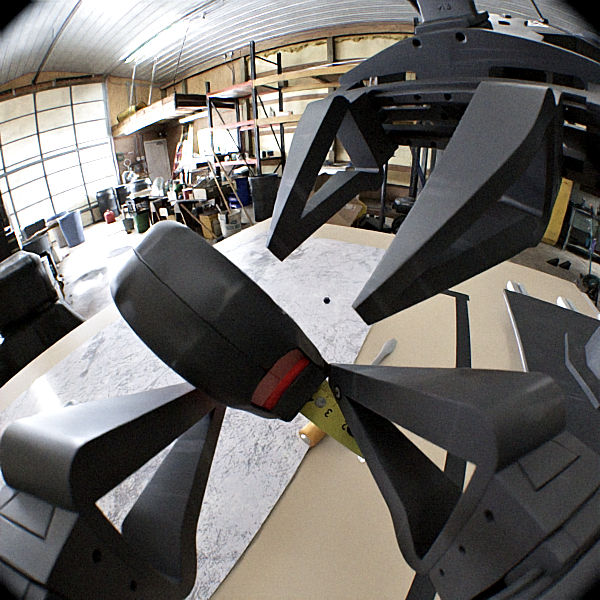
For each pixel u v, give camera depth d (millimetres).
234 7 2733
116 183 6136
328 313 440
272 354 59
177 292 51
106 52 3159
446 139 89
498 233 58
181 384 71
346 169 4291
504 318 411
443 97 70
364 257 631
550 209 57
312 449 247
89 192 5460
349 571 143
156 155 7175
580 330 295
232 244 745
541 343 284
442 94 69
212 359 53
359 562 149
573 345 259
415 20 2152
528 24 55
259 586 133
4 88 1897
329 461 235
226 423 271
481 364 325
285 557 156
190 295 52
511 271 580
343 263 603
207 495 200
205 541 162
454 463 215
